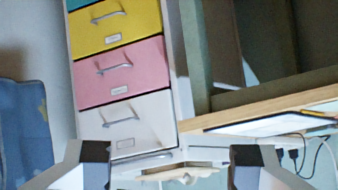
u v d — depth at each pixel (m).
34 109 2.044
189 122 1.763
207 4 2.219
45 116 2.060
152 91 2.475
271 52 2.415
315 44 2.327
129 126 2.038
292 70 2.276
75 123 2.324
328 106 1.636
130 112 2.041
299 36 2.362
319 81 1.628
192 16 1.828
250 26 2.470
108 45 2.109
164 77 1.983
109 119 2.082
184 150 1.939
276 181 0.222
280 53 2.396
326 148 2.275
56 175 0.218
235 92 1.751
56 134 2.241
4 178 1.915
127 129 2.041
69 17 2.209
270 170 0.226
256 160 0.232
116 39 2.092
